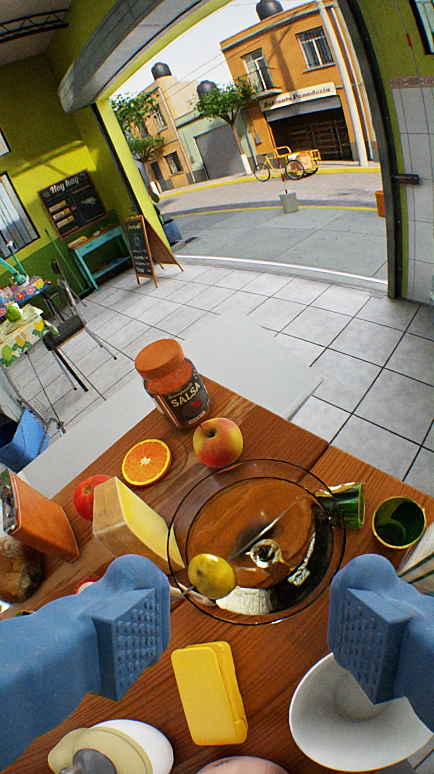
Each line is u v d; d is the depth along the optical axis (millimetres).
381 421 1341
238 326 852
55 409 2290
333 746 90
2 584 250
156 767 86
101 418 710
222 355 805
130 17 1070
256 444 372
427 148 1116
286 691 156
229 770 84
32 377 2900
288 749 108
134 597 62
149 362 362
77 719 147
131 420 711
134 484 371
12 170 2940
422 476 1065
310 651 181
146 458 399
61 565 307
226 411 429
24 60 2053
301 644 188
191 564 128
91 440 682
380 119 1141
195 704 138
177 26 1305
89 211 3992
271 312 2342
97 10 1316
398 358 1588
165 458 389
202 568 123
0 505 584
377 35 732
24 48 1789
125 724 125
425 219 1457
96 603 54
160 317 2876
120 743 98
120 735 107
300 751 104
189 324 2590
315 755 81
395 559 217
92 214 4045
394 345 1673
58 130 3065
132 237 3400
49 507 331
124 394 742
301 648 185
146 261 3414
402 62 793
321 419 1474
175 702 165
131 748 96
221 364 793
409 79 854
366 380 1556
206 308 2716
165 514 334
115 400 734
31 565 288
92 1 1208
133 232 3325
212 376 775
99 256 4441
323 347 1862
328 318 2068
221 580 119
